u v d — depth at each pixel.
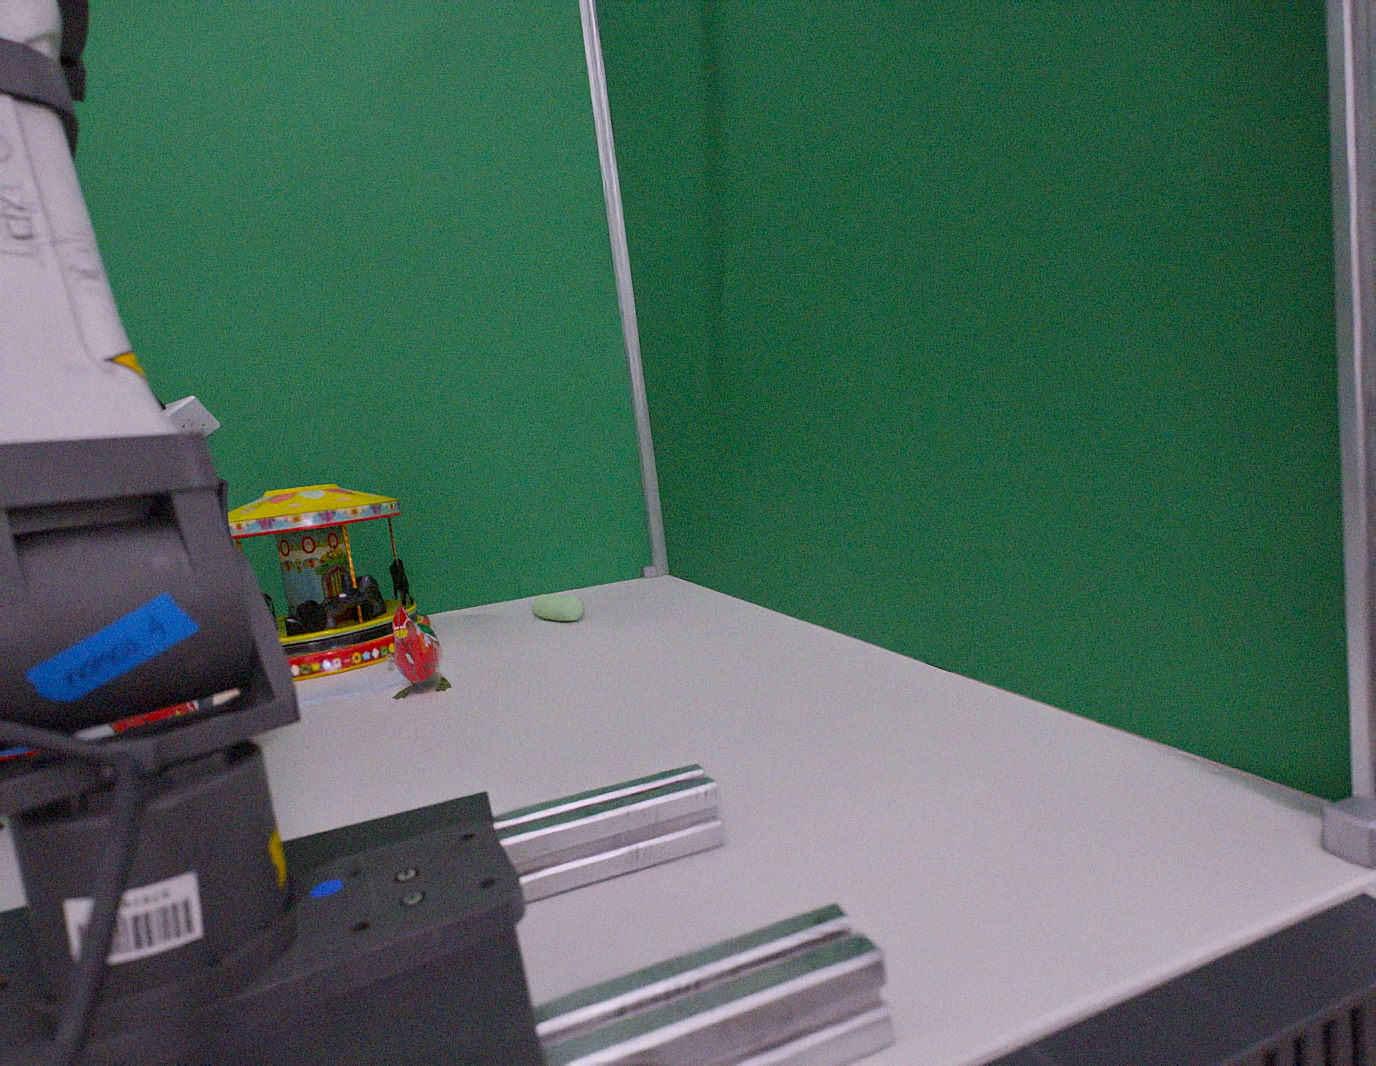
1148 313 0.373
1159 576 0.389
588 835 0.333
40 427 0.224
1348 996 0.229
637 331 1.169
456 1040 0.201
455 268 1.097
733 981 0.219
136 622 0.221
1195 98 0.337
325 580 0.849
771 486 0.807
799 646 0.687
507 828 0.339
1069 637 0.452
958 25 0.461
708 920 0.300
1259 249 0.321
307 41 1.019
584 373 1.166
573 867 0.331
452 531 1.117
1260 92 0.312
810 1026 0.222
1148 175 0.362
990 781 0.386
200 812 0.215
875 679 0.568
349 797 0.468
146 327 0.979
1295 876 0.282
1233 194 0.328
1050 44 0.402
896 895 0.301
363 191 1.052
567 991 0.269
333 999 0.224
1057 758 0.402
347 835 0.331
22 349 0.227
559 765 0.478
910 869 0.317
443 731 0.573
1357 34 0.266
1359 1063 0.234
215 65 0.987
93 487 0.224
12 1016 0.218
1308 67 0.295
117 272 0.966
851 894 0.305
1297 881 0.279
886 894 0.302
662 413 1.119
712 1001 0.212
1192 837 0.315
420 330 1.086
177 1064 0.205
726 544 0.956
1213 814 0.330
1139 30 0.356
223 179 0.997
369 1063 0.197
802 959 0.225
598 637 0.825
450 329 1.099
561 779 0.456
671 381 1.059
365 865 0.281
